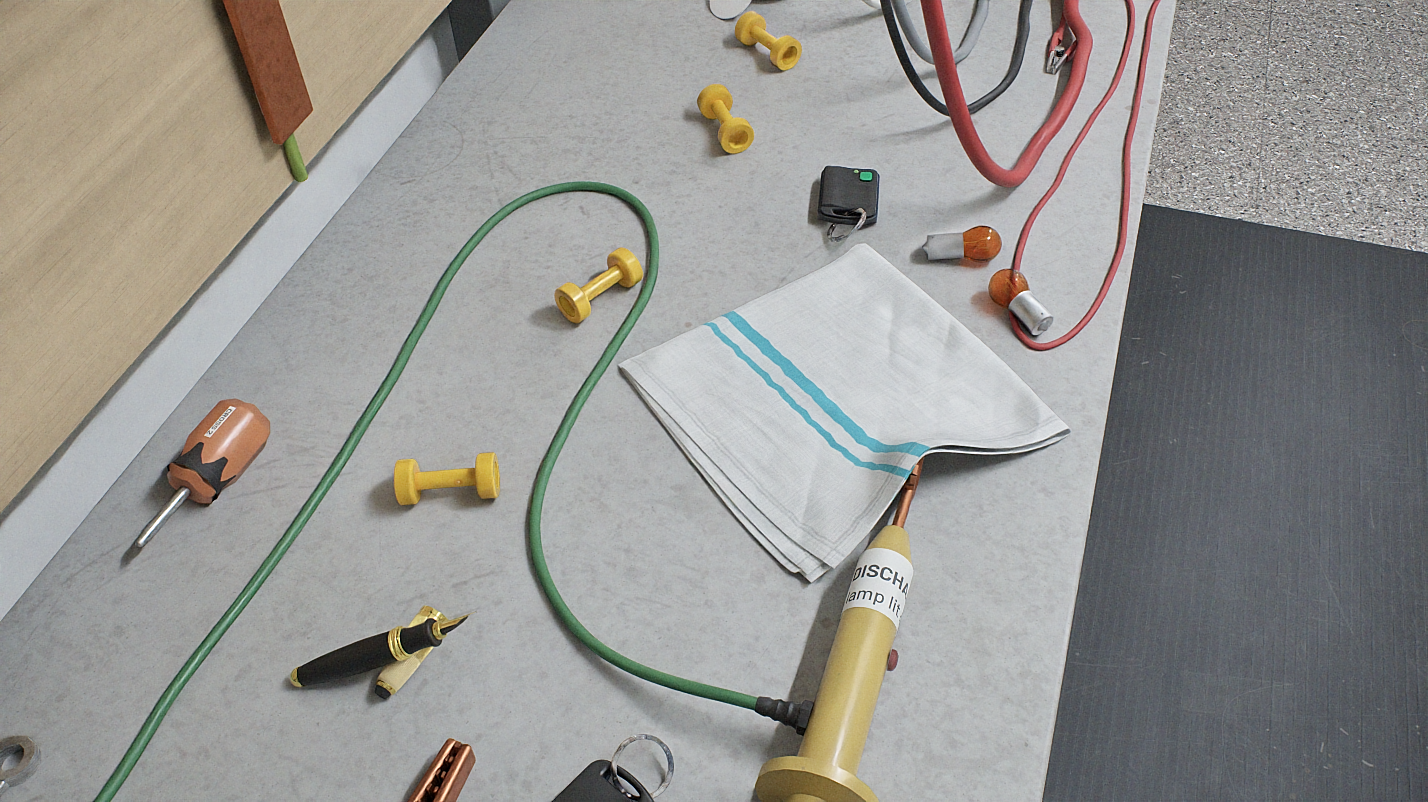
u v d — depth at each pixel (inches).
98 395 24.82
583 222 31.83
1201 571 61.14
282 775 21.99
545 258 30.95
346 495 26.15
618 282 30.13
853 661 21.62
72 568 25.12
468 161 33.69
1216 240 77.26
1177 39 92.47
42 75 21.79
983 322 28.96
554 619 23.96
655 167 33.25
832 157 33.30
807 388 27.52
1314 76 88.79
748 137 33.25
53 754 22.40
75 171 22.98
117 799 21.79
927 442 24.84
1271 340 71.41
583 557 24.90
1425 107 85.94
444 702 22.85
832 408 27.10
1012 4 38.07
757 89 35.50
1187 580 60.82
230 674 23.38
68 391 24.02
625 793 21.24
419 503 25.94
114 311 24.73
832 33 37.31
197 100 25.70
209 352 32.59
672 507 25.66
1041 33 36.95
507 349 28.87
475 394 27.95
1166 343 71.52
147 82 24.24
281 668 23.43
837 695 21.17
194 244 26.58
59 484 28.46
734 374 27.87
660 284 30.18
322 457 26.86
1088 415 26.97
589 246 31.20
